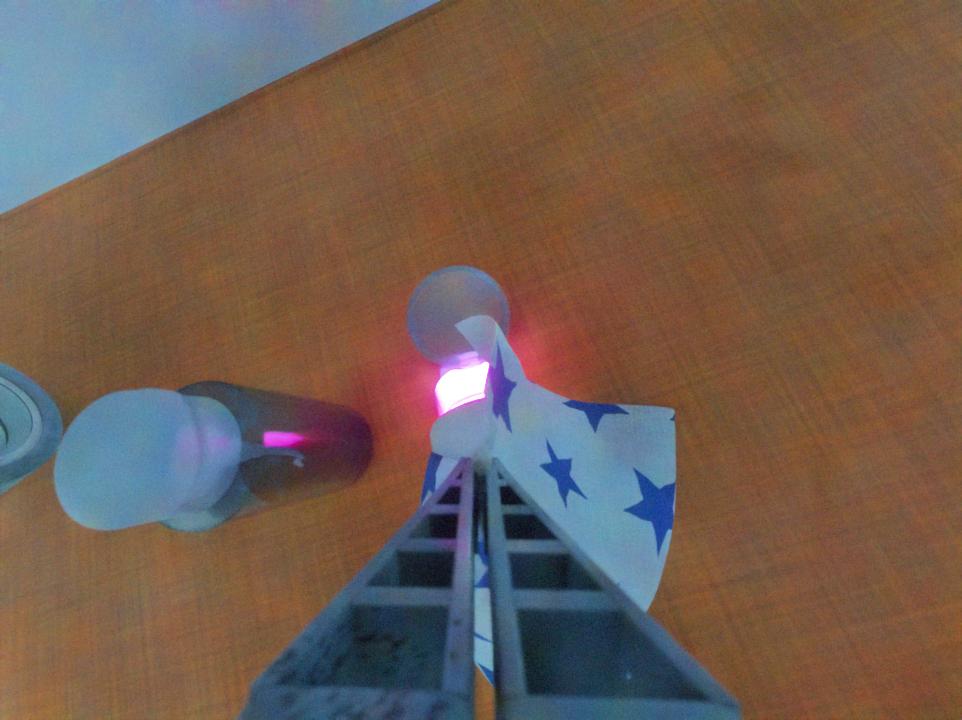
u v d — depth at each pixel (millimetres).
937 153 212
